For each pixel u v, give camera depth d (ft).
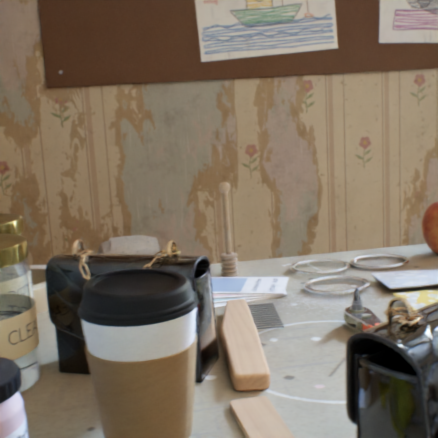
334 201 4.882
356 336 1.016
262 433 1.291
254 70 4.598
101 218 4.607
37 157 4.464
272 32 4.573
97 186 4.565
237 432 1.330
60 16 4.320
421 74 4.834
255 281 2.358
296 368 1.626
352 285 2.298
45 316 2.143
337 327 1.895
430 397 0.948
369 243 4.987
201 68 4.533
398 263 2.486
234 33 4.529
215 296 2.218
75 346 1.652
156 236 4.695
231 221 4.772
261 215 4.803
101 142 4.520
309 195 4.841
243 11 4.515
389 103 4.829
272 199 4.798
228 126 4.653
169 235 4.710
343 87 4.749
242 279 2.394
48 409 1.479
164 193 4.654
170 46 4.473
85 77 4.411
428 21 4.752
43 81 4.389
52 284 1.617
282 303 2.142
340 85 4.743
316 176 4.826
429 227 2.583
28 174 4.472
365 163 4.875
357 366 1.028
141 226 4.665
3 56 4.320
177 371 1.137
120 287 1.170
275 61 4.613
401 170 4.933
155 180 4.628
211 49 4.520
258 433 1.292
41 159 4.470
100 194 4.578
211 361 1.645
